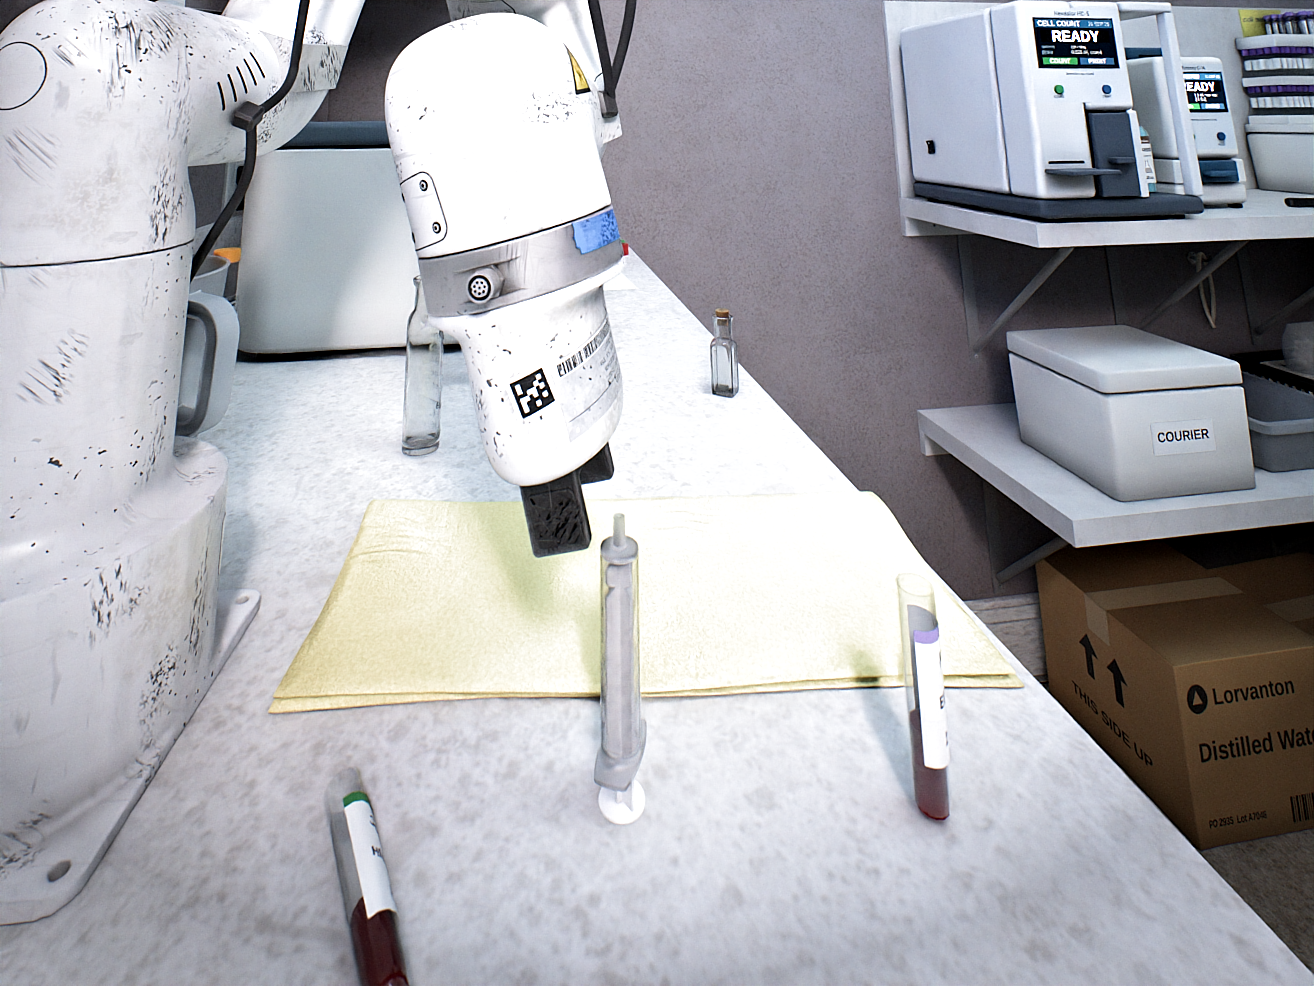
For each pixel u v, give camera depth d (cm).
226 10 39.3
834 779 22.7
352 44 141.1
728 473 42.5
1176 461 110.6
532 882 19.7
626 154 144.9
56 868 19.8
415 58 24.6
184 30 29.8
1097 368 113.3
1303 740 108.3
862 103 154.8
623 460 44.3
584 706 25.6
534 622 29.3
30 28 25.8
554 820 21.4
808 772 23.0
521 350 21.7
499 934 18.4
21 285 24.1
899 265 148.9
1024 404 128.2
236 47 32.7
